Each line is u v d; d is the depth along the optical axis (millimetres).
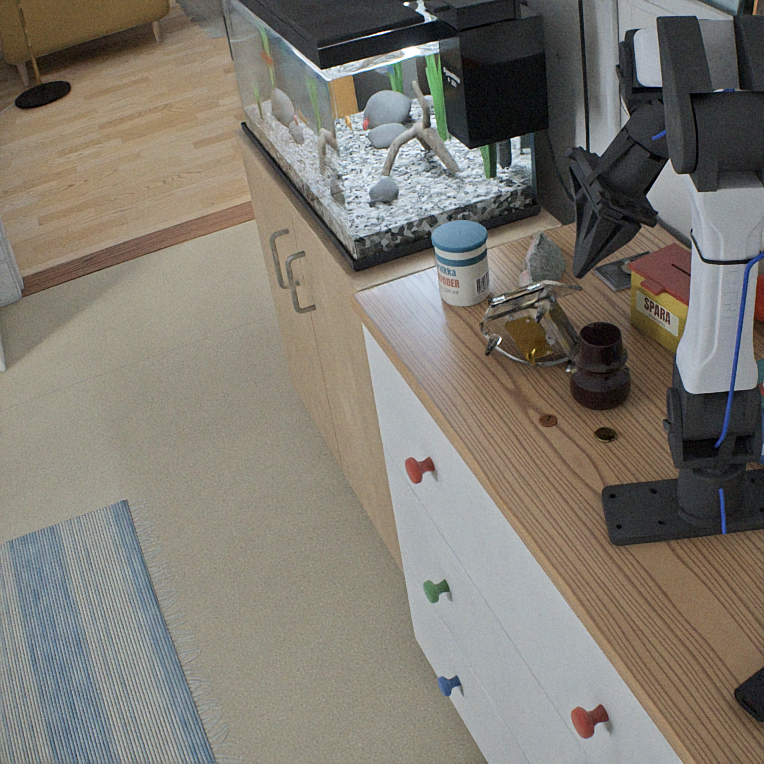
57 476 2298
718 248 770
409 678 1771
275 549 2050
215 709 1762
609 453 1029
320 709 1740
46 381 2593
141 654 1868
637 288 1149
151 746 1704
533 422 1079
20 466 2341
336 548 2034
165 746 1702
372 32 1287
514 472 1025
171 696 1786
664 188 1338
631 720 872
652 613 868
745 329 816
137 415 2436
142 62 4425
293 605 1932
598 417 1073
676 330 1114
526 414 1090
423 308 1263
